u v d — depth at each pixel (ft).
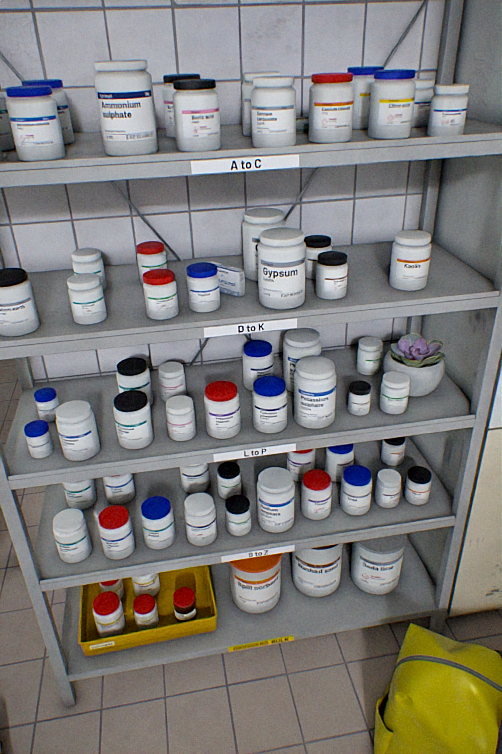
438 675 4.761
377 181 5.231
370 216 5.378
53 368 5.564
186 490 5.829
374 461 6.183
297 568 6.162
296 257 4.048
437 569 6.282
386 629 6.397
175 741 5.454
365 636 6.331
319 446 4.721
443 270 4.805
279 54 4.595
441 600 5.997
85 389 5.454
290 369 5.189
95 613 5.732
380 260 5.060
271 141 3.670
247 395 5.280
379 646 6.224
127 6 4.271
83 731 5.559
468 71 4.630
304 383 4.610
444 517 5.398
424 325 5.905
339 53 4.667
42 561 5.135
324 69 4.705
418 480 5.457
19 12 4.177
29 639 6.424
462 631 6.352
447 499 5.655
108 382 5.553
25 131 3.452
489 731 4.526
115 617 5.738
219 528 5.411
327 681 5.908
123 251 5.135
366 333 5.988
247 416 4.990
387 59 4.717
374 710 5.646
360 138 3.951
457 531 5.519
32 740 5.509
